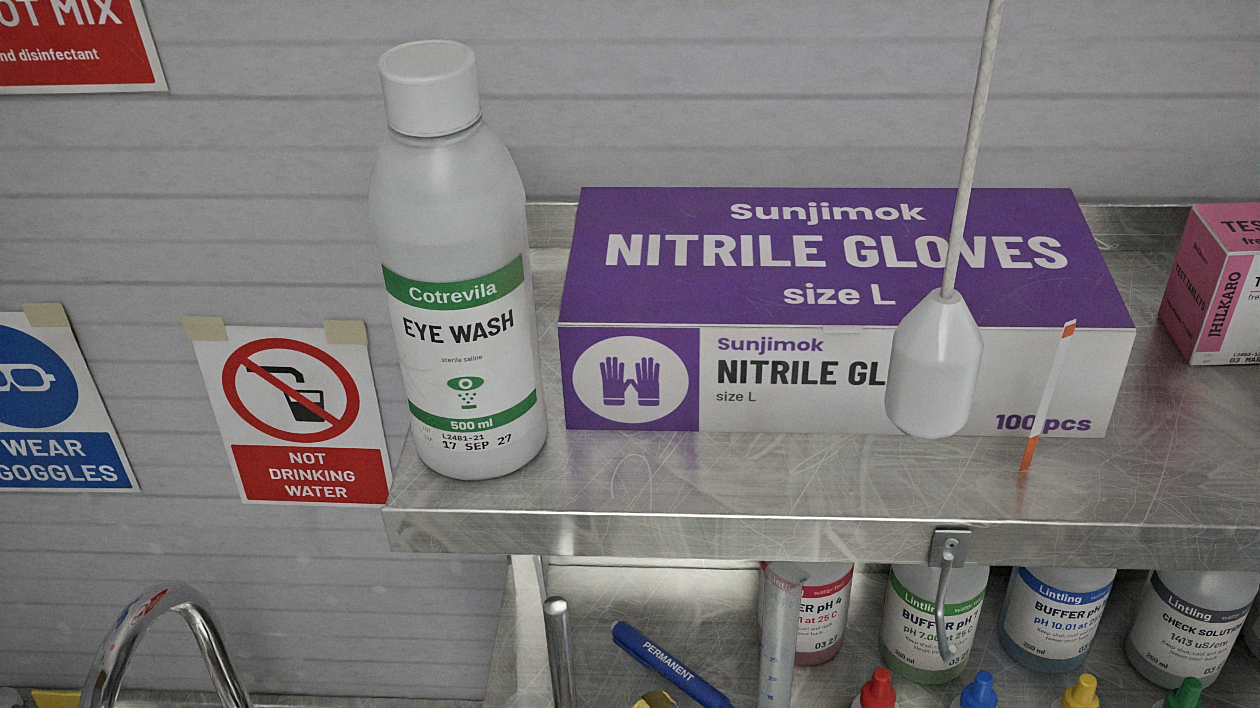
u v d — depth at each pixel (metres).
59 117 0.697
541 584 0.804
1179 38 0.628
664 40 0.645
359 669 1.024
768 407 0.564
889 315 0.537
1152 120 0.659
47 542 0.941
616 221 0.607
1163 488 0.537
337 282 0.762
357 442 0.844
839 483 0.546
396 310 0.501
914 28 0.633
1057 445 0.562
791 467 0.555
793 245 0.584
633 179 0.701
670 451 0.566
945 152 0.678
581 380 0.560
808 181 0.695
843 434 0.572
